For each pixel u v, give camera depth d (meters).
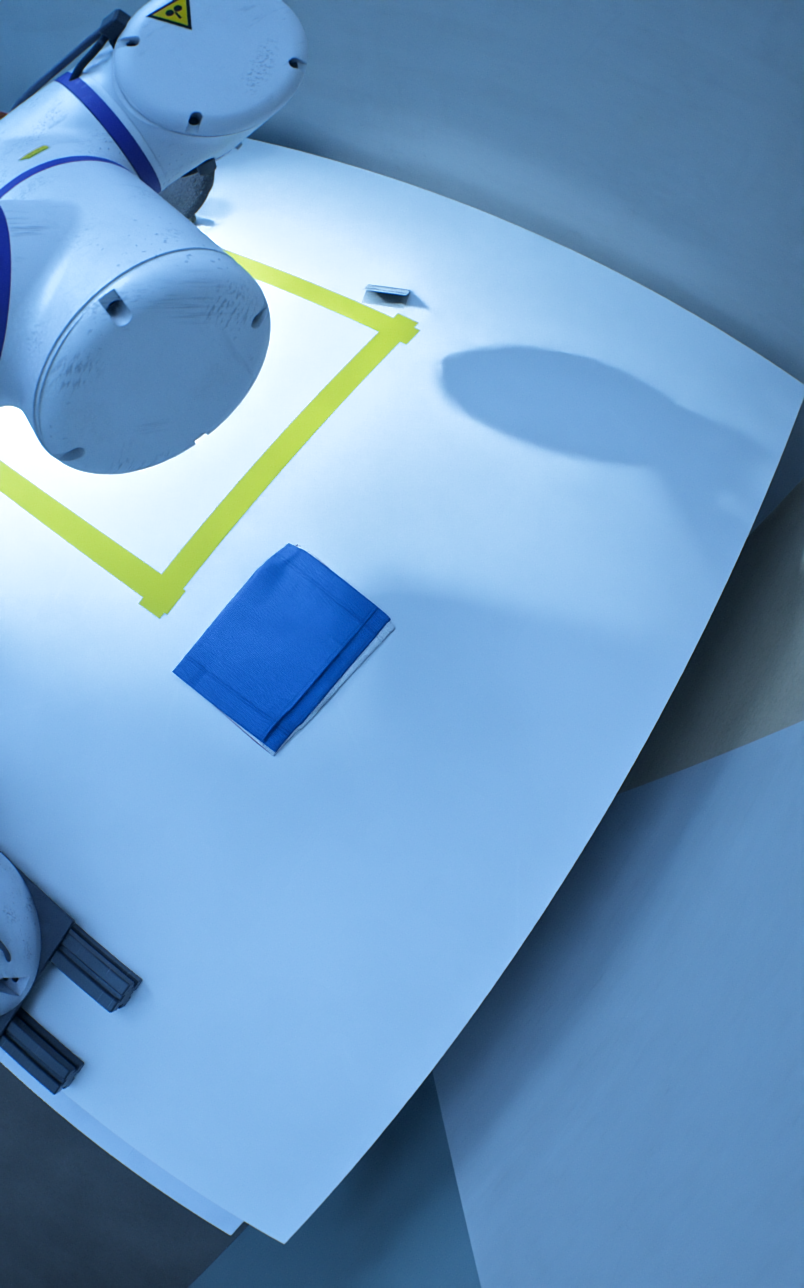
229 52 0.229
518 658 0.731
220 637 0.721
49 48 0.963
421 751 0.703
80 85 0.222
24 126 0.224
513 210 0.942
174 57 0.222
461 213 0.934
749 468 0.804
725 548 0.770
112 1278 1.105
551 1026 0.656
